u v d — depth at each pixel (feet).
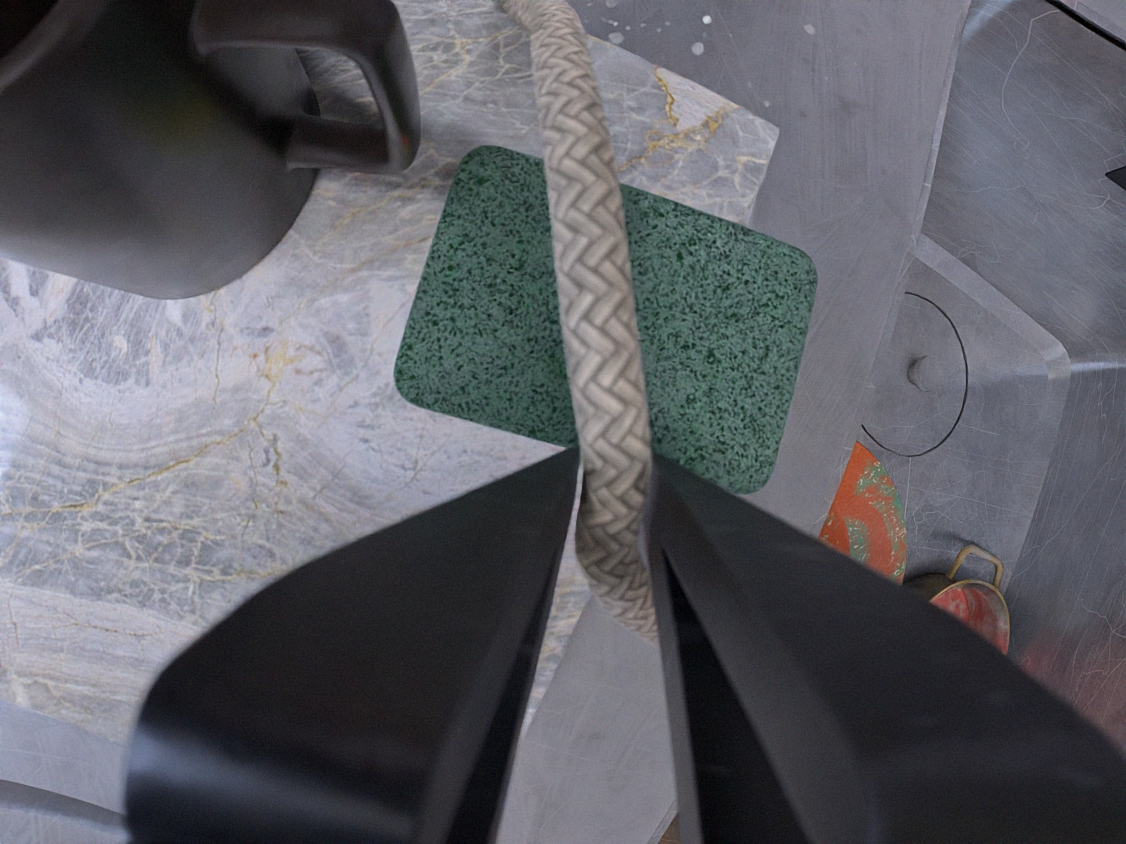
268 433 0.546
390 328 0.561
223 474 0.540
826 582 0.183
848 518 1.471
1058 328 1.504
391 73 0.310
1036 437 1.608
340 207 0.552
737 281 0.492
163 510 0.531
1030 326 1.567
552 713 0.590
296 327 0.549
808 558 0.202
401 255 0.561
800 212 0.618
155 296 0.493
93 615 0.519
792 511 0.620
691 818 0.204
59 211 0.263
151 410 0.529
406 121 0.377
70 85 0.207
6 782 0.511
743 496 0.612
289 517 0.550
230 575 0.542
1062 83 0.783
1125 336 1.332
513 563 0.187
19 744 0.512
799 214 0.618
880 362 0.633
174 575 0.533
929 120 0.643
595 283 0.272
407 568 0.174
